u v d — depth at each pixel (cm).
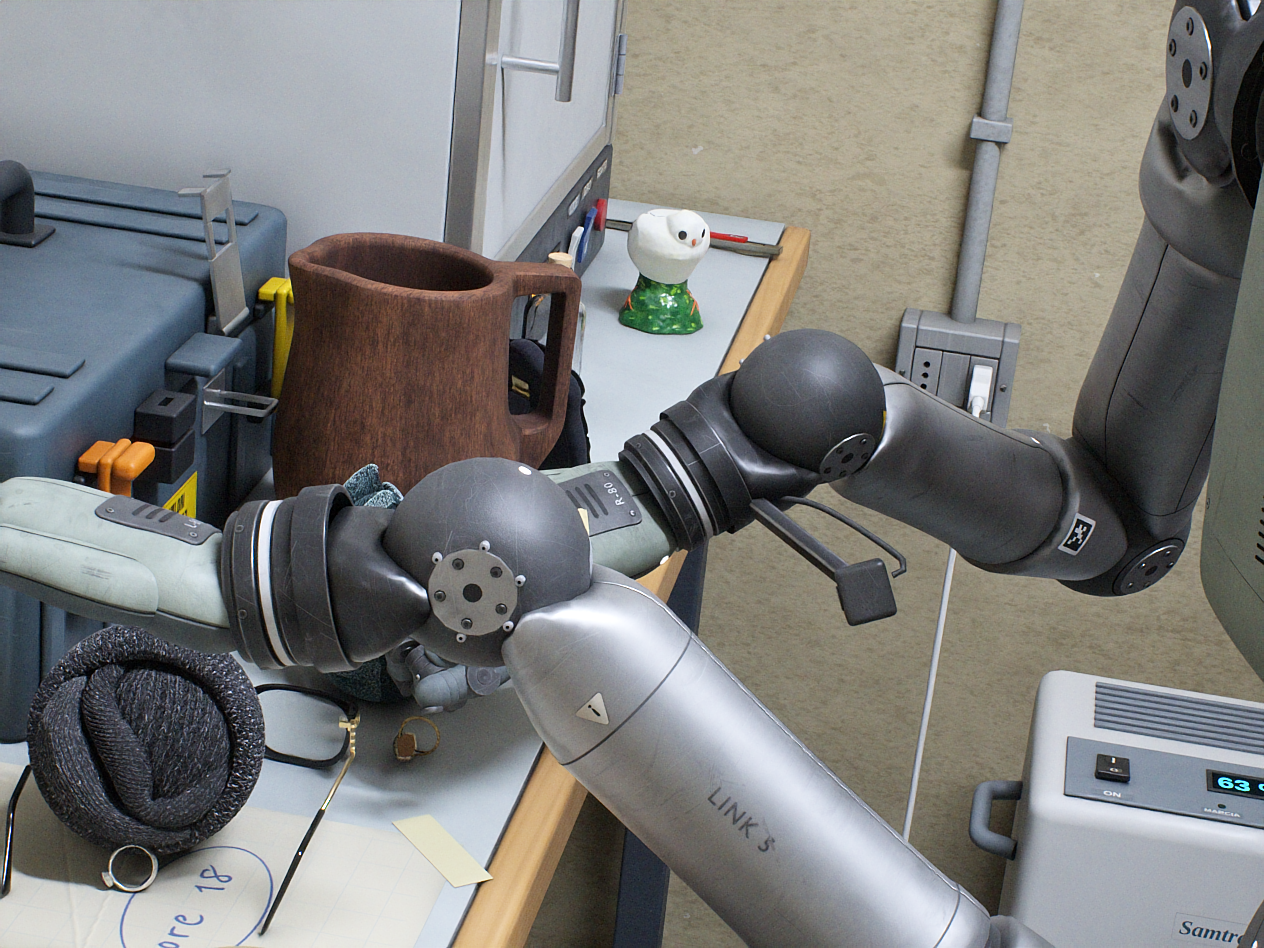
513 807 120.1
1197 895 192.3
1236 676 220.0
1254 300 109.4
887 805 230.2
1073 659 222.1
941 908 92.3
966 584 221.4
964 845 230.2
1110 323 137.5
